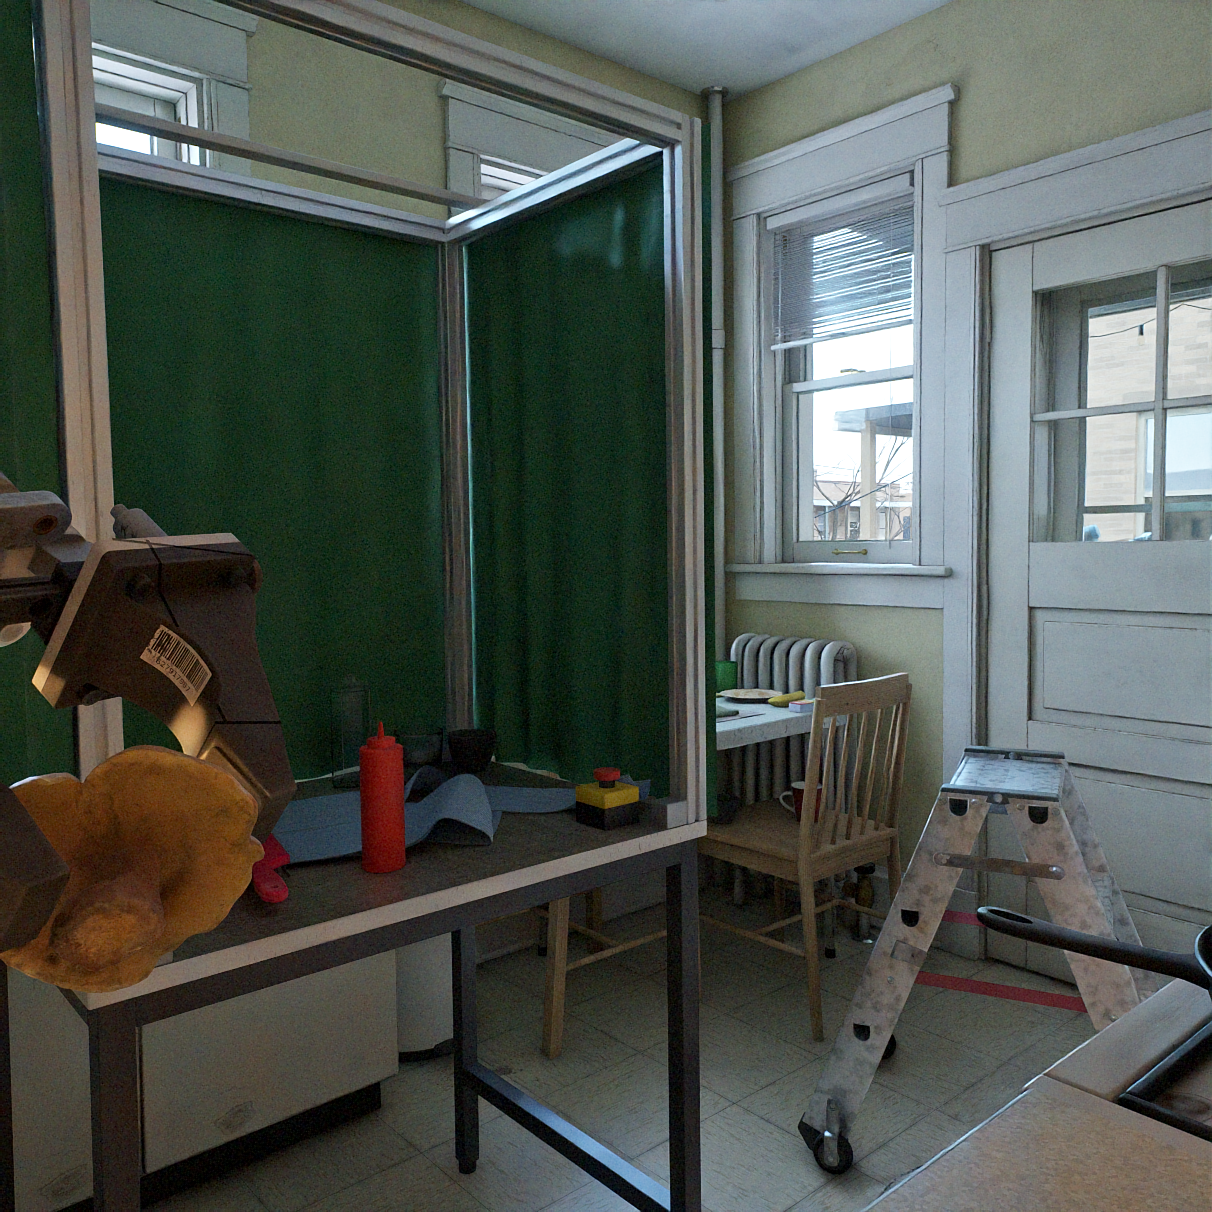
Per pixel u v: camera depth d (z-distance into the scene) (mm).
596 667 1763
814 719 2520
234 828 221
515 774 1872
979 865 1920
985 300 2944
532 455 1871
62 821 209
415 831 1440
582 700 1780
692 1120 1571
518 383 1911
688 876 1548
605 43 3192
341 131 2715
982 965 3008
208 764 218
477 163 2964
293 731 1851
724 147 3650
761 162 3483
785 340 3513
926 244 3053
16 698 1087
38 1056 1764
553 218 1795
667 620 1619
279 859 1289
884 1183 2008
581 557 1767
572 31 3115
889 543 3204
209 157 2477
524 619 1927
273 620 1828
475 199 1864
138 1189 1050
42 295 967
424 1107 2294
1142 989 2175
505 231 1913
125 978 225
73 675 256
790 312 3510
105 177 1596
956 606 3033
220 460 1746
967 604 3006
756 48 3240
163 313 1683
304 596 1850
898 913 1992
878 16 3059
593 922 3101
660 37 3160
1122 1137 568
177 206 1699
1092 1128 576
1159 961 652
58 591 253
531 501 1878
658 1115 2248
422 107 2868
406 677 1988
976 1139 566
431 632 2017
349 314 1898
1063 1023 2652
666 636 1621
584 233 1730
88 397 992
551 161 3139
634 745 1699
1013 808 1892
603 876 1438
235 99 2513
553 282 1803
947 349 3017
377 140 2782
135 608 252
